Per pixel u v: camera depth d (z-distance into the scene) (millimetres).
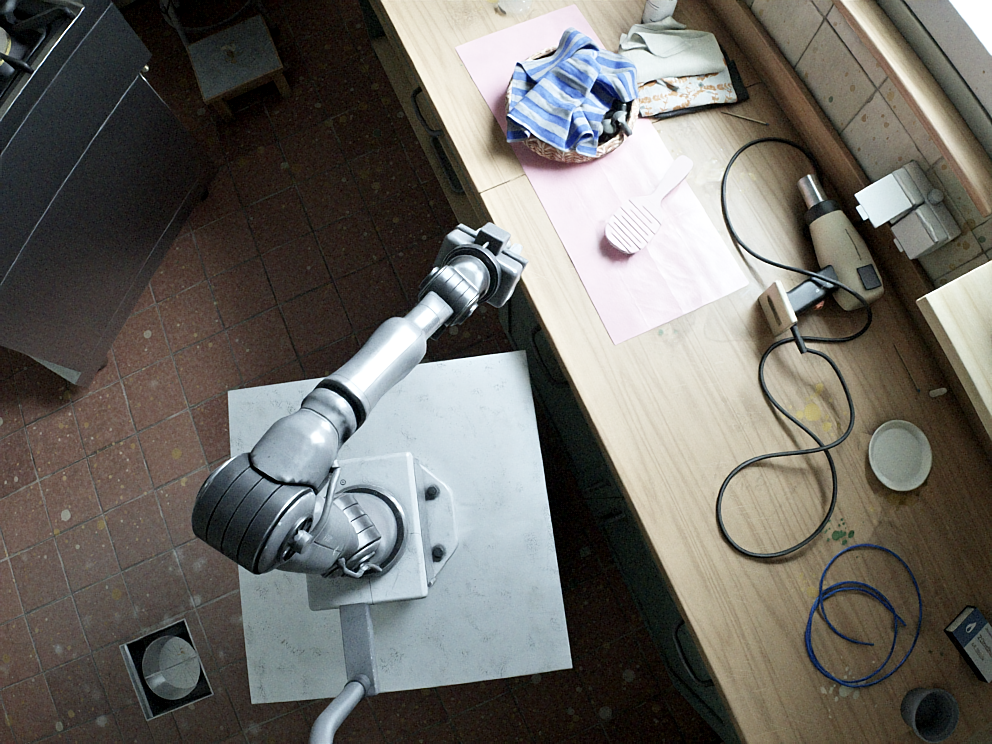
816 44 957
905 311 1001
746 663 884
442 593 989
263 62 1976
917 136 848
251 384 1909
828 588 901
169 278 1991
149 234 1780
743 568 915
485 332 1936
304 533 415
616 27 1130
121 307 1798
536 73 1036
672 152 1069
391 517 800
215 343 1940
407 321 534
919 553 914
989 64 709
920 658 878
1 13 1199
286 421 430
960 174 773
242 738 1677
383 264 1990
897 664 877
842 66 926
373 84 2144
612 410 971
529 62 1045
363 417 469
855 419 962
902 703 859
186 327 1953
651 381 980
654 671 1711
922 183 851
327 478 451
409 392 1062
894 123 880
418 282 1975
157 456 1862
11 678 1707
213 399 1900
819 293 949
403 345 516
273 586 993
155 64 2187
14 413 1896
